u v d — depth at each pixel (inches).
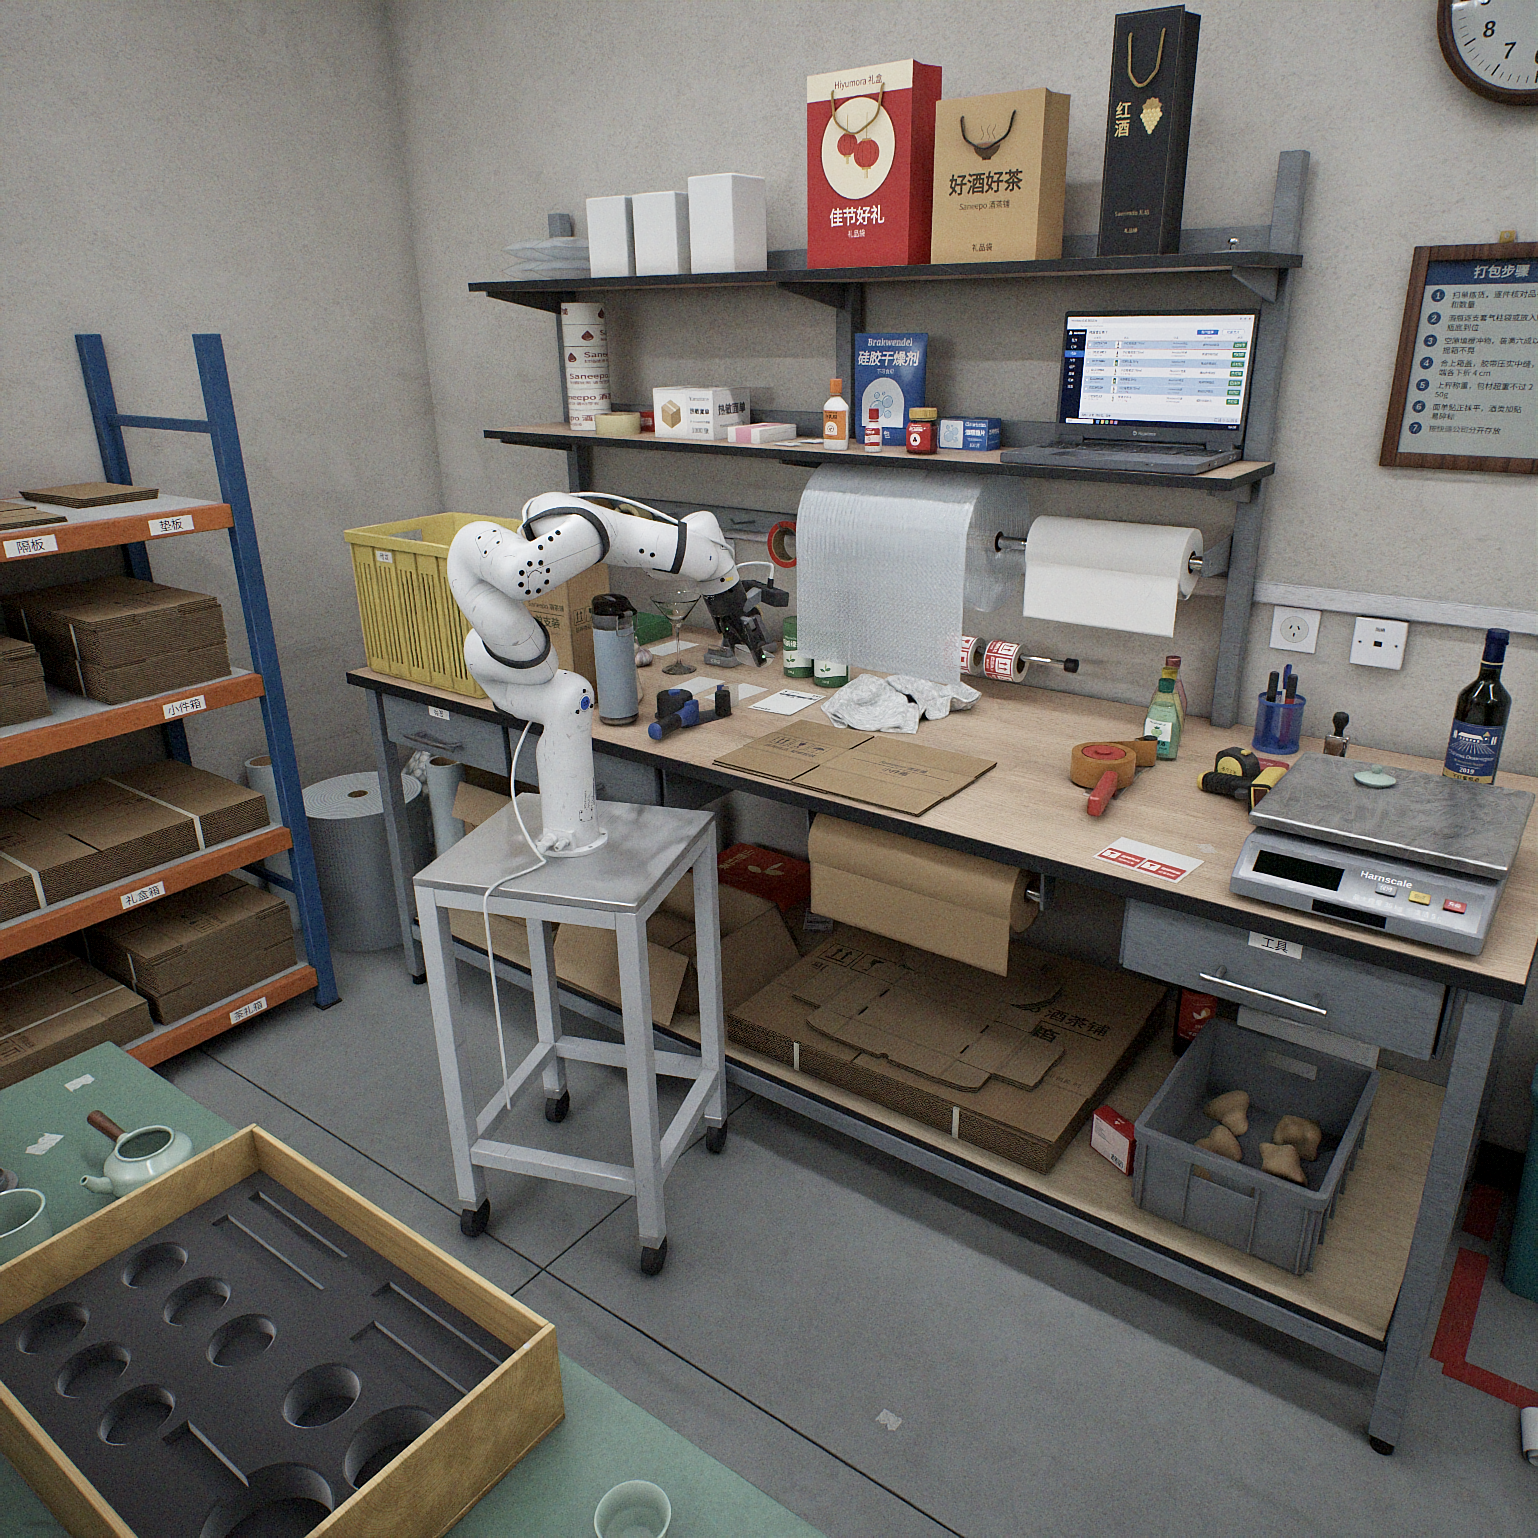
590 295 118.66
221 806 106.76
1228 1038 86.68
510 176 120.23
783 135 100.58
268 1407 35.43
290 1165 43.53
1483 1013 58.79
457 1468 33.48
